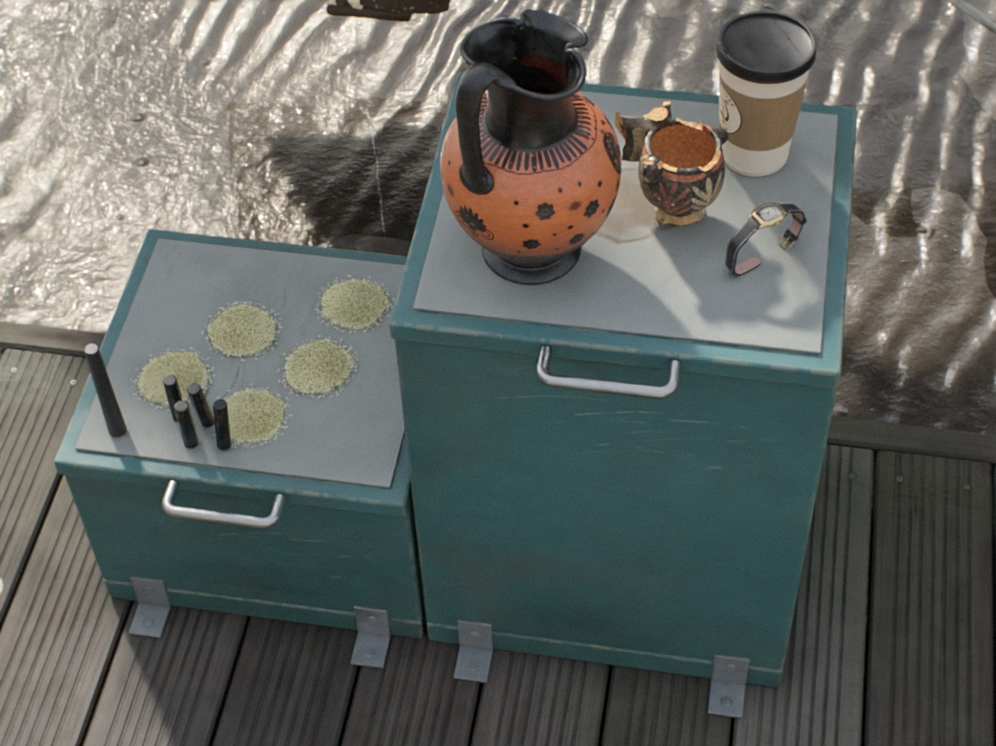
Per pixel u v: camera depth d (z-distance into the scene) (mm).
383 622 2103
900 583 2156
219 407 1893
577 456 1785
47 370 2412
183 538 2038
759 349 1624
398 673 2099
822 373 1607
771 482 1763
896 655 2094
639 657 2070
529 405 1734
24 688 2103
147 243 2148
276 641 2132
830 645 2105
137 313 2071
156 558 2084
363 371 2005
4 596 2184
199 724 2064
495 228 1575
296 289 2088
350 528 1961
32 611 2170
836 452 2284
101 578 2197
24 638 2146
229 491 1927
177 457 1936
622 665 2091
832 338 1630
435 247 1713
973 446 2285
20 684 2106
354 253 2127
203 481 1922
